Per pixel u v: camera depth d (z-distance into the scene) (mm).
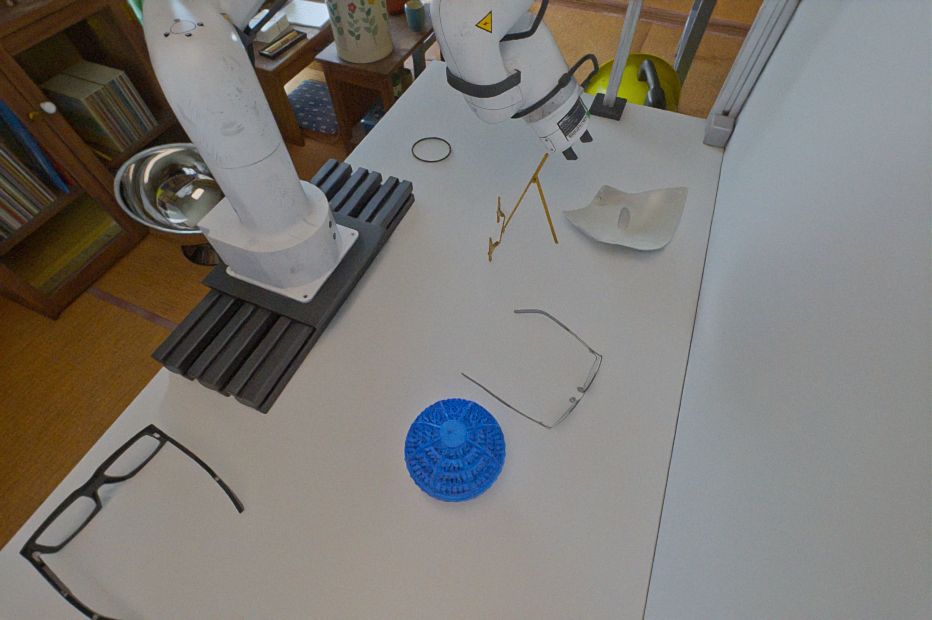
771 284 390
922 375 197
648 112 850
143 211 1469
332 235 559
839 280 288
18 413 1267
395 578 434
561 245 668
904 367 209
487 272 641
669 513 442
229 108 388
